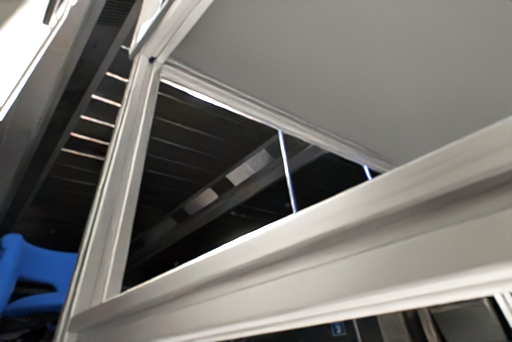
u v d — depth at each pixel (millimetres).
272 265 156
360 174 5846
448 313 1631
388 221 117
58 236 7450
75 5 2641
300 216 140
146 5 731
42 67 3141
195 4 579
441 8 649
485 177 93
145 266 9901
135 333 213
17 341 9593
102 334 253
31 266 1870
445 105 904
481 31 702
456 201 104
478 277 88
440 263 92
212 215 6371
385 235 118
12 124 3800
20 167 4567
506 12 666
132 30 3139
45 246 7940
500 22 685
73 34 2854
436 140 1048
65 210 6346
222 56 717
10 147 4165
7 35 241
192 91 747
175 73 699
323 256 136
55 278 1967
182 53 704
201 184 5806
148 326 203
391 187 113
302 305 122
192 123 4370
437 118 951
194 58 717
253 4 619
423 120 955
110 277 376
